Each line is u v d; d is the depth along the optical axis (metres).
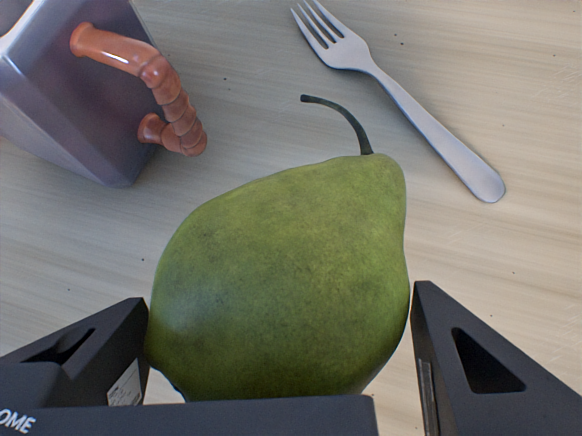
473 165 0.251
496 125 0.262
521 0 0.290
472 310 0.228
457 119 0.266
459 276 0.235
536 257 0.233
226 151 0.277
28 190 0.284
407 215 0.249
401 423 0.214
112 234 0.267
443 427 0.107
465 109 0.267
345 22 0.300
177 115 0.210
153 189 0.274
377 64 0.286
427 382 0.119
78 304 0.254
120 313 0.121
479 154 0.257
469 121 0.264
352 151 0.267
